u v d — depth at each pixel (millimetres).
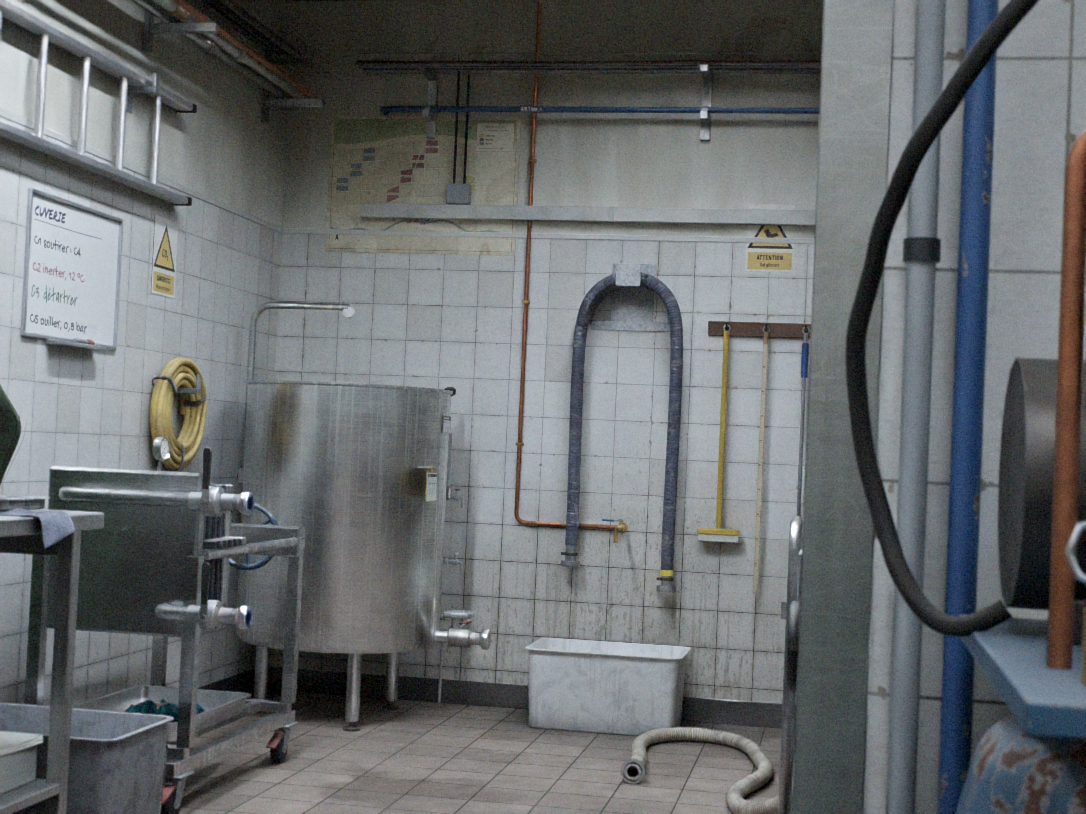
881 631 1139
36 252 4826
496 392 6724
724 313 6561
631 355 6625
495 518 6705
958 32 1145
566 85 6722
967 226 1101
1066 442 790
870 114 1148
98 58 5029
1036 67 1134
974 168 1101
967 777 866
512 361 6717
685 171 6616
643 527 6590
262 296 6720
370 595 5933
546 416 6681
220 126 6211
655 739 5946
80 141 4988
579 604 6627
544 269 6706
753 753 5654
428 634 6140
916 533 1109
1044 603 919
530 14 6762
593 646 6552
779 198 6541
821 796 1137
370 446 5939
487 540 6708
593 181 6686
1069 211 794
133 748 4115
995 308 1133
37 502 3862
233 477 6477
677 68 6546
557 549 6652
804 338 6444
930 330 1116
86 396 5187
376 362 6825
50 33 4731
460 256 6775
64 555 3887
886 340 1146
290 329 6902
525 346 6688
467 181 6779
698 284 6585
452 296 6775
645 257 6630
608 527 6592
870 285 958
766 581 6490
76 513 3850
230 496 4419
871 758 1137
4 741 3820
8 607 4748
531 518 6677
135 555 4556
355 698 5973
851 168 1150
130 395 5508
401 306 6814
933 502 1136
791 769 4191
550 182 6719
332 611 5899
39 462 4898
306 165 6920
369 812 4665
